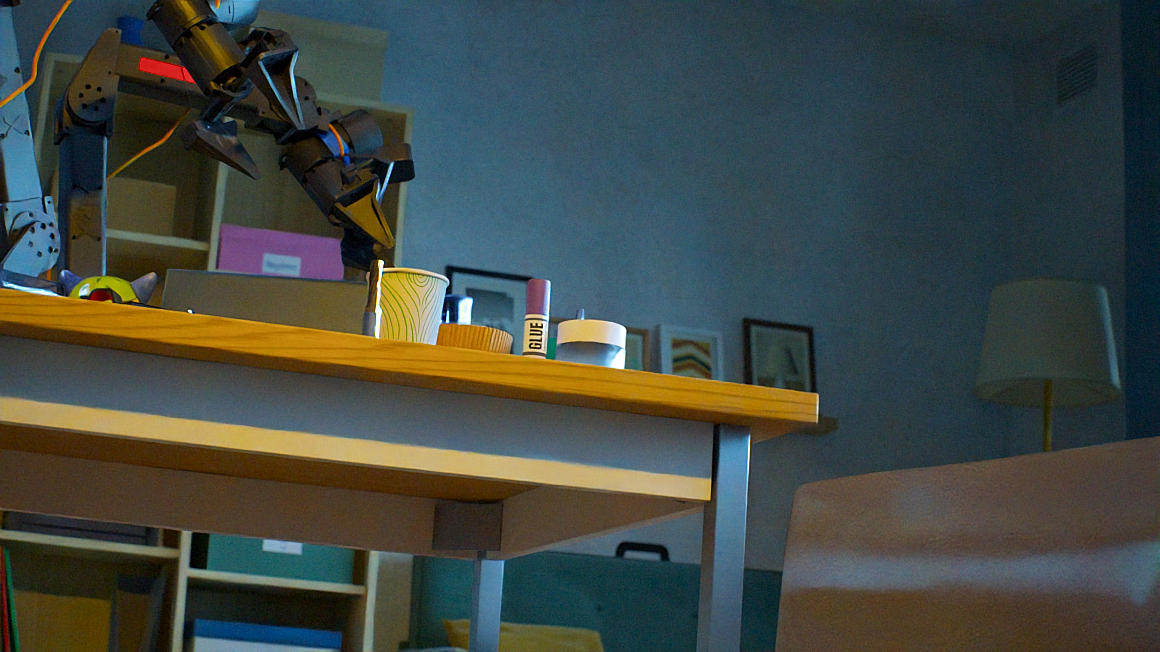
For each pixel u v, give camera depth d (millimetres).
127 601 4582
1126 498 1754
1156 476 1731
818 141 5557
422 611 4724
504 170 5219
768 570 5063
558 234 5238
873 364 5487
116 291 2030
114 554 4432
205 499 2305
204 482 2308
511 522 2318
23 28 4847
